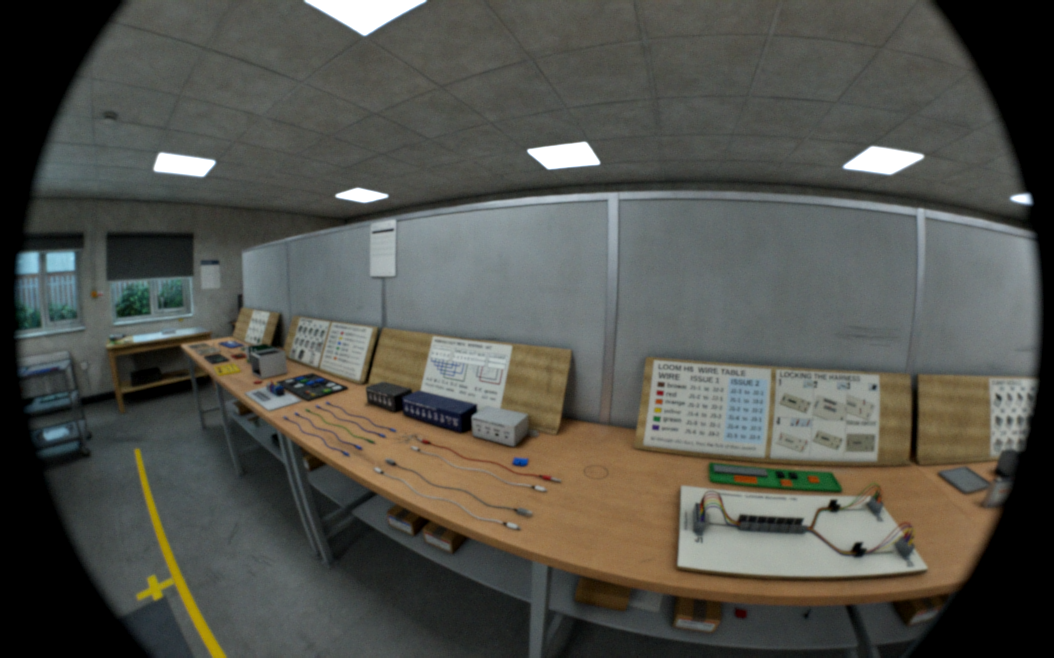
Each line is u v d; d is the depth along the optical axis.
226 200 3.347
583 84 1.645
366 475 0.817
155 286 2.839
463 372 1.373
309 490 1.164
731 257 0.986
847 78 0.998
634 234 1.118
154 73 0.792
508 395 1.263
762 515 0.594
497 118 2.126
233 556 1.044
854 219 0.775
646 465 0.913
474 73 1.540
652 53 1.275
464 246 1.419
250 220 4.027
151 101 0.977
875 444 0.690
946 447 0.543
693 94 1.593
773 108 1.527
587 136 2.411
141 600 0.537
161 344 2.474
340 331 1.789
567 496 0.782
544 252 1.268
